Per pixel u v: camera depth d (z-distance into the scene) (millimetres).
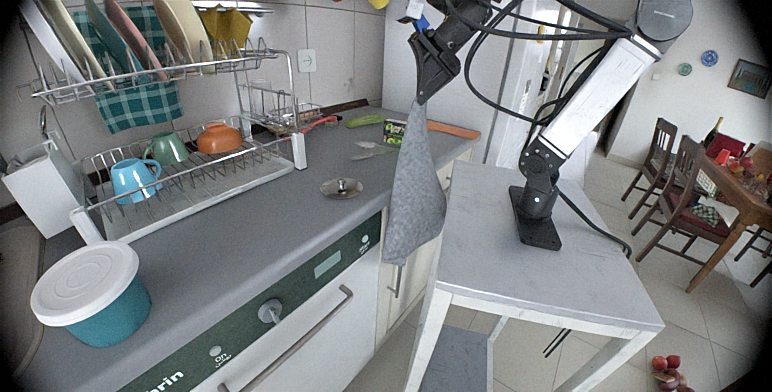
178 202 491
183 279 338
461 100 1040
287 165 641
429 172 549
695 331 1123
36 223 300
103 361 226
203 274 350
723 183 1327
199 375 344
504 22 820
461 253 396
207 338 337
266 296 408
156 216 448
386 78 1217
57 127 445
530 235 423
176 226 434
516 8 783
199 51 428
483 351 894
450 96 1062
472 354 885
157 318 283
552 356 1096
